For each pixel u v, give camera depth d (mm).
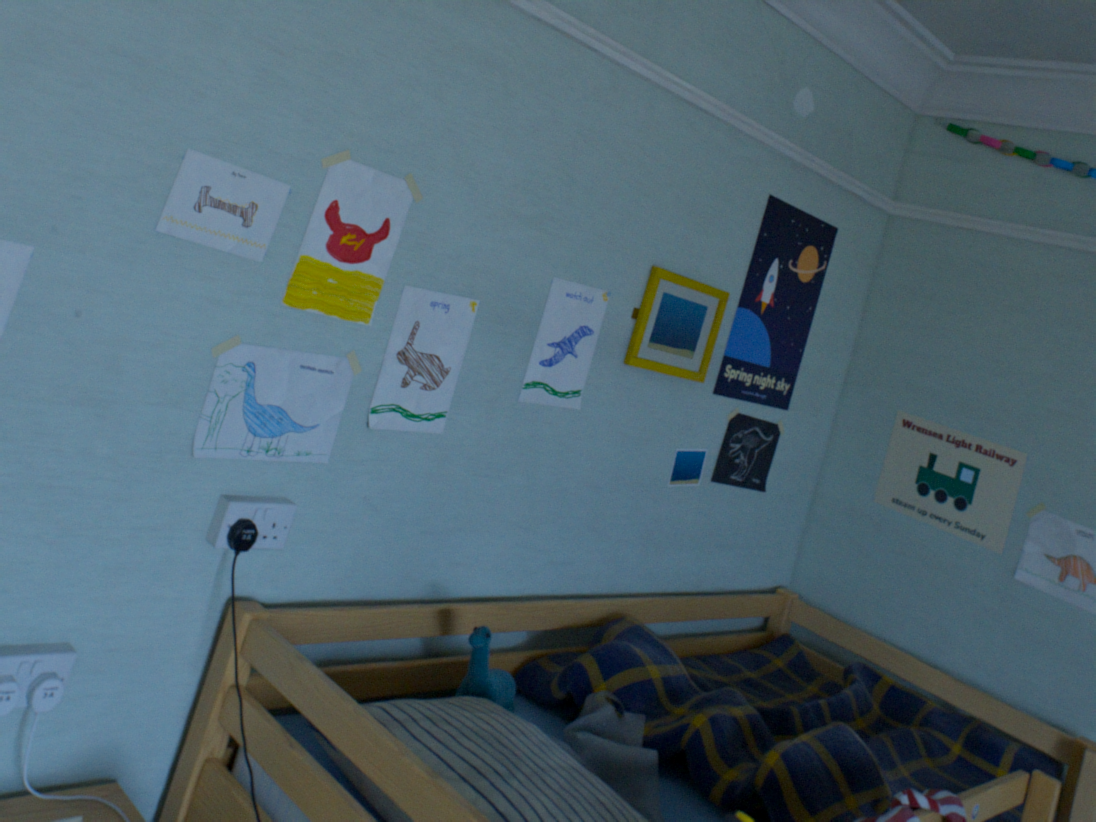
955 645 3058
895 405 3375
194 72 1779
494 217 2305
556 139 2406
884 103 3450
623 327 2666
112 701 1831
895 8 3098
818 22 3050
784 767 2083
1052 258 3186
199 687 1948
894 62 3357
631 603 2747
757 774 2075
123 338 1756
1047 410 3075
